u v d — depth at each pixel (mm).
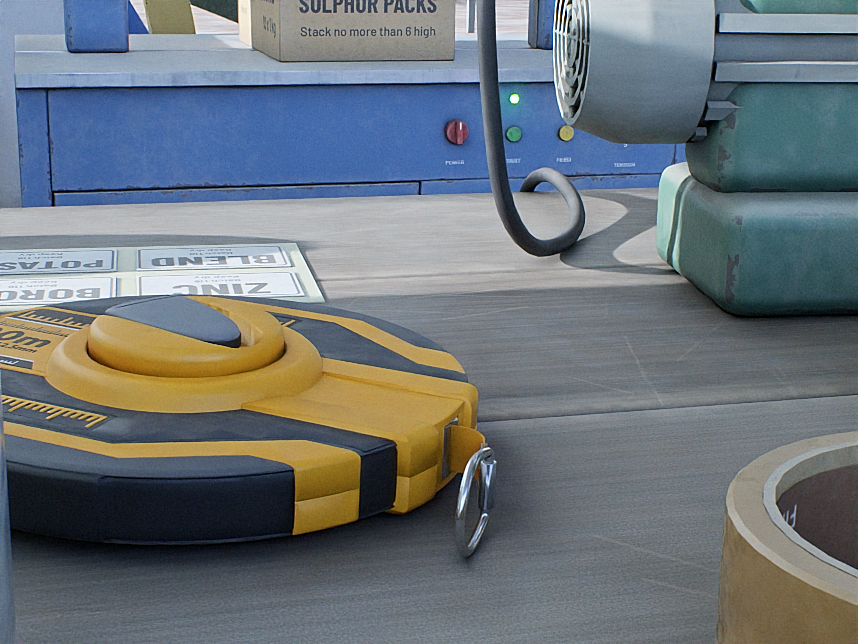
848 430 435
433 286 596
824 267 547
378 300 572
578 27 557
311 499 342
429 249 661
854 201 550
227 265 618
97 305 455
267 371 382
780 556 232
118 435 349
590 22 536
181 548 346
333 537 354
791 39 542
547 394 463
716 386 474
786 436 429
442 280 606
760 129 551
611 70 538
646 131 556
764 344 522
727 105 549
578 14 556
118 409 366
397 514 368
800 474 274
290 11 2076
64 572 333
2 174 3519
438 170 2102
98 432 351
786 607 230
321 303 567
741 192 560
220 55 2180
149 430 353
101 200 1990
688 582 333
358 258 642
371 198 778
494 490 356
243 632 307
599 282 607
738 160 555
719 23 534
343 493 347
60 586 326
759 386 475
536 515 369
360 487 350
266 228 699
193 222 710
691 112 548
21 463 334
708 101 550
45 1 3494
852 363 501
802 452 278
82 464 333
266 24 2170
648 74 536
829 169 558
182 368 376
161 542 335
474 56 2234
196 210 739
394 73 2028
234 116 2007
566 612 318
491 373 483
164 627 308
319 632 307
